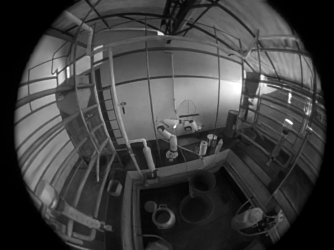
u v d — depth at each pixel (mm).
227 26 653
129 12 565
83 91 613
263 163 1006
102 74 1286
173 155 1585
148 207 1236
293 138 687
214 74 1744
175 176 1535
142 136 2060
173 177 1634
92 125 925
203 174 1585
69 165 1032
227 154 1719
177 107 1934
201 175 1618
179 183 1798
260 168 964
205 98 1966
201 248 430
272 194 450
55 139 766
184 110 1995
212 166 1706
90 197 707
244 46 941
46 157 423
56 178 159
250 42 689
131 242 399
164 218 1071
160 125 1304
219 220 867
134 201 1063
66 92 440
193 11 433
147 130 2022
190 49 791
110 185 944
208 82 1809
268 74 1180
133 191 1221
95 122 922
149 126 1991
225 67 1694
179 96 1837
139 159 1577
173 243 602
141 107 1777
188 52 1447
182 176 1593
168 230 853
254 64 1302
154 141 2059
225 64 1658
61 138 956
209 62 1600
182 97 1859
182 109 1976
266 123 1631
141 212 1168
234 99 2138
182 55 1463
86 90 663
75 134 891
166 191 1634
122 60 1281
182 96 1849
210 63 1613
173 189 1671
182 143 1927
